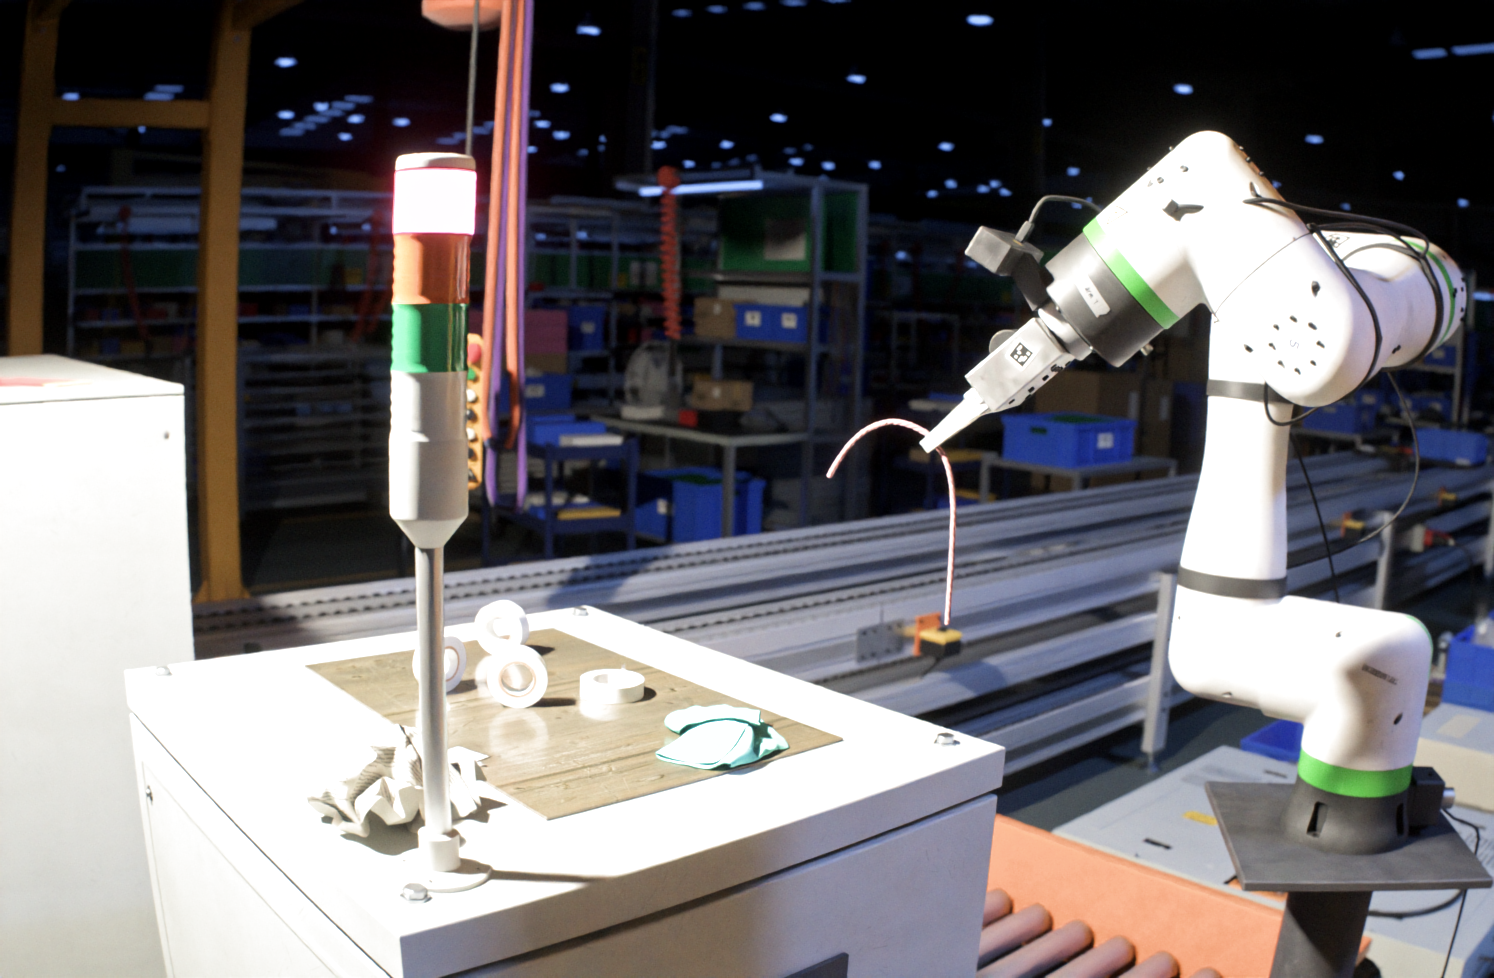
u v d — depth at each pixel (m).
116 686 1.745
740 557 3.620
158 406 1.747
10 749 1.635
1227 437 1.338
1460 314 1.189
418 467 0.785
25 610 1.638
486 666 1.333
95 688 1.723
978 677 3.288
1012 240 1.008
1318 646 1.256
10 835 1.640
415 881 0.821
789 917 0.985
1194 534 1.367
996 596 3.291
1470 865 1.167
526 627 1.375
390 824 0.888
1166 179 0.929
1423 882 1.144
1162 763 4.004
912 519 4.295
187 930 1.168
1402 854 1.214
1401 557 6.017
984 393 1.007
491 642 1.377
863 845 1.039
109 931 1.757
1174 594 3.853
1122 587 3.707
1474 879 1.133
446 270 0.773
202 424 5.407
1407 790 1.246
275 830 0.906
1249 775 3.007
